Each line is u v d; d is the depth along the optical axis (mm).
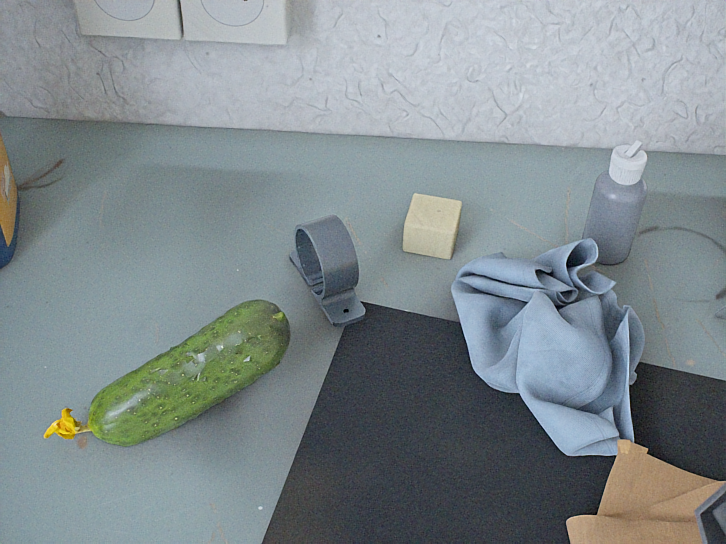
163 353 609
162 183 808
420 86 830
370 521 579
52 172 816
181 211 783
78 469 604
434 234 734
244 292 719
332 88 837
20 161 825
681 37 782
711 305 720
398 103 844
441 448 618
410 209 747
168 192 800
